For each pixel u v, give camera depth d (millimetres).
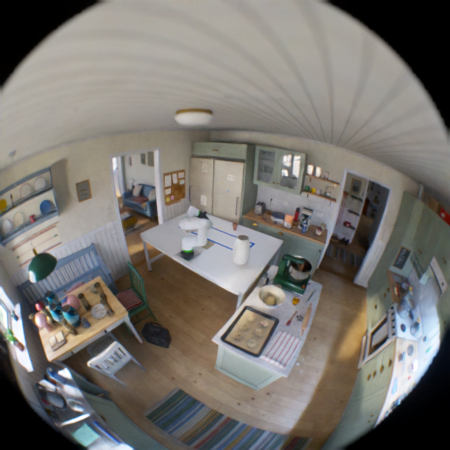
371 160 1814
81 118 647
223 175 3074
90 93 352
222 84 501
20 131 273
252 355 1056
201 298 2637
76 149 1604
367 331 1579
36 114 251
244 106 886
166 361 1644
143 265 3249
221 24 124
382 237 2079
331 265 3276
